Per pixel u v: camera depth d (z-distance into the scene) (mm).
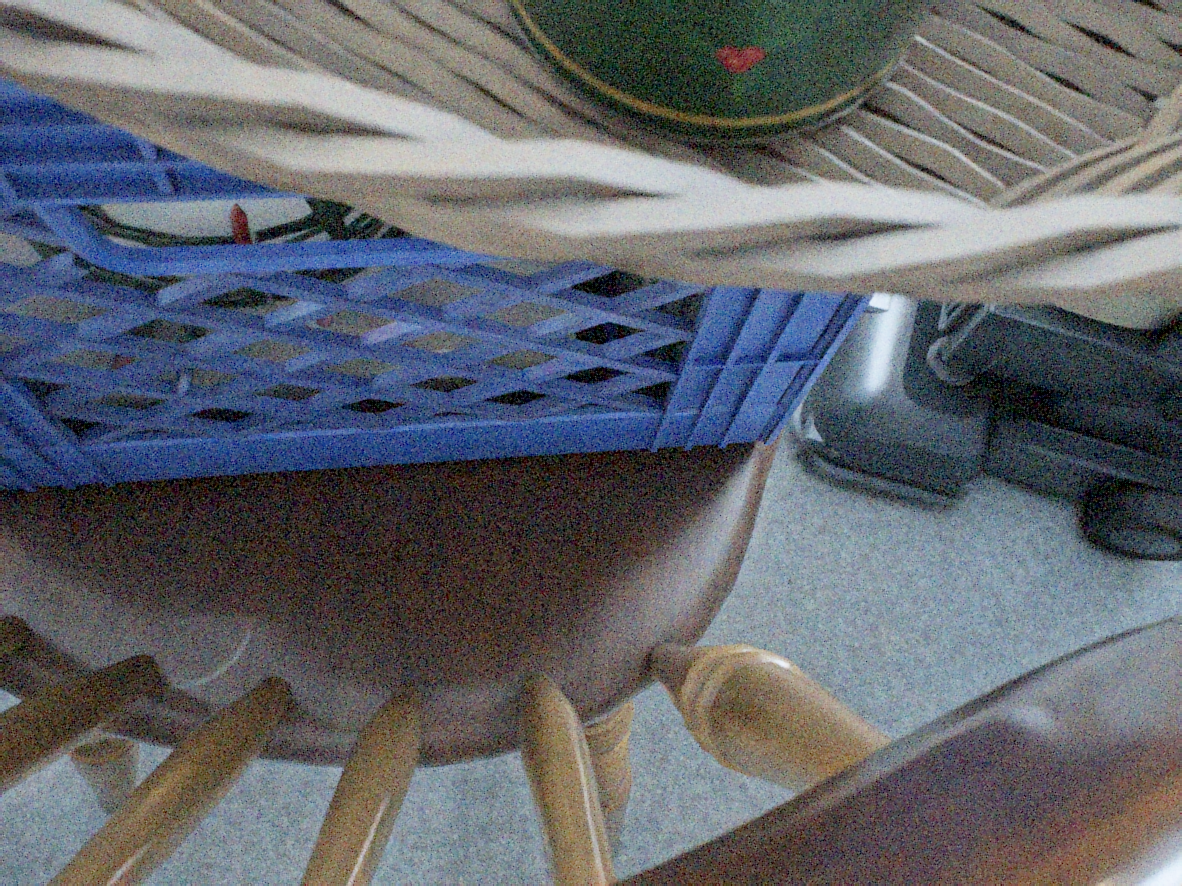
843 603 989
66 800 900
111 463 486
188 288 356
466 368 428
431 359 419
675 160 252
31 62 147
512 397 518
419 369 429
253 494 521
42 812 896
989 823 173
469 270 358
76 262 342
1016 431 956
